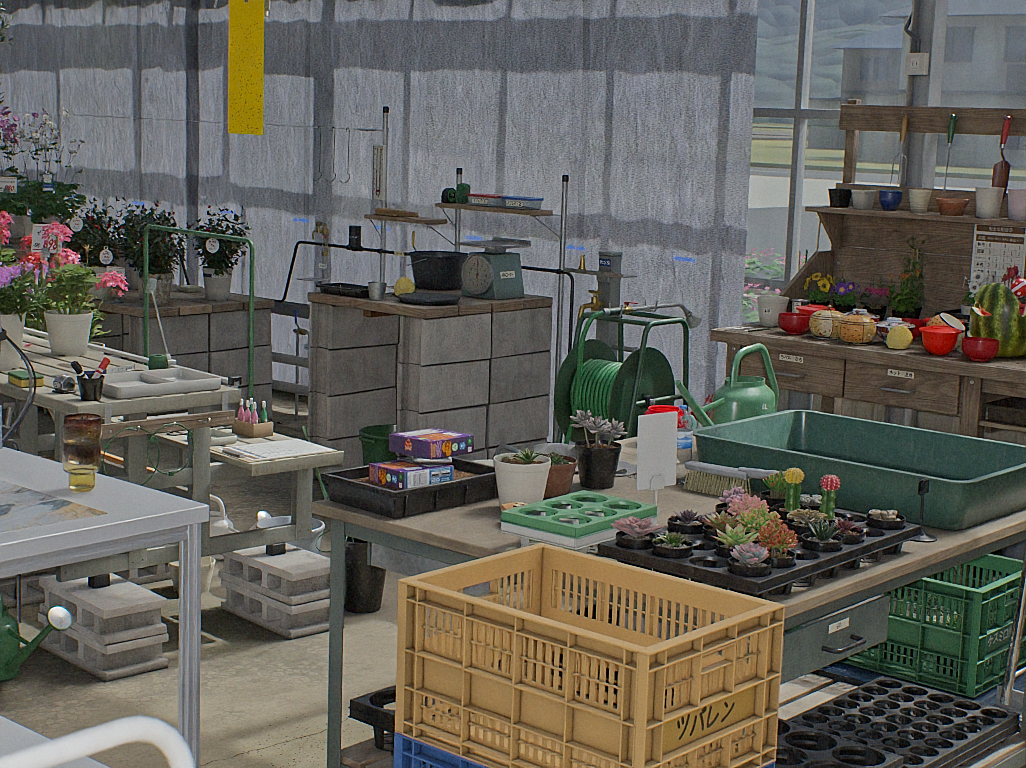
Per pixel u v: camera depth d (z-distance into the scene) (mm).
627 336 7213
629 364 6288
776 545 2943
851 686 4148
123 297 8194
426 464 3543
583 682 2557
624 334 7221
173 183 9159
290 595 5004
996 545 3568
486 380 6864
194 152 9019
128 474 4776
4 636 4540
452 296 6798
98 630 4589
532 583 3017
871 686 3969
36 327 6159
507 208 7170
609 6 7100
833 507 3240
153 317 7782
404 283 6922
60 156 8910
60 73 9739
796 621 2984
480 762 2697
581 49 7230
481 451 6903
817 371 6003
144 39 9198
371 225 8189
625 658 2477
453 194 7411
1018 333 5642
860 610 3137
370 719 3612
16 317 4994
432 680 2777
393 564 3581
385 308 6693
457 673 2737
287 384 8377
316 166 8404
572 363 6456
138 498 3221
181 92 9032
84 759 3460
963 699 3900
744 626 2665
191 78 8961
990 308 5657
